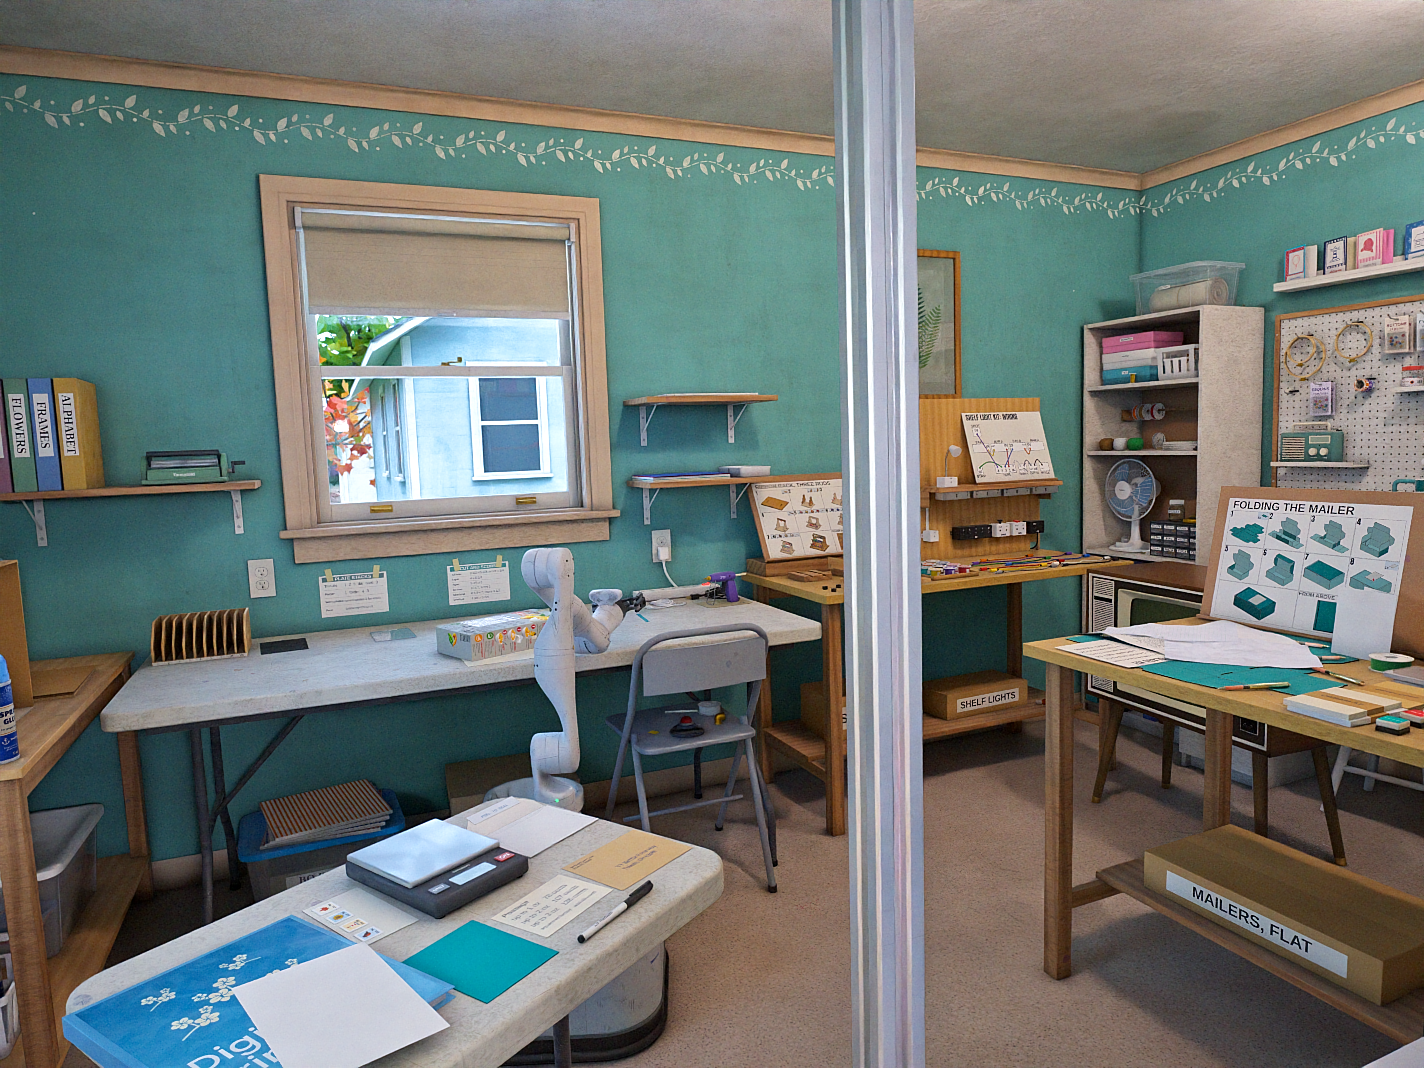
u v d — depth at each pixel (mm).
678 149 3163
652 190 3138
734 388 3320
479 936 1047
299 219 2693
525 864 1192
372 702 2225
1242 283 3615
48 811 2394
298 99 2676
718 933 2366
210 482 2607
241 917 1109
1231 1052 1836
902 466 303
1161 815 2985
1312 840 2761
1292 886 1893
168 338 2600
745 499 3373
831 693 2871
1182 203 3838
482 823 1349
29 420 2285
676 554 3281
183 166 2580
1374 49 2683
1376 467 3175
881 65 287
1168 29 2516
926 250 3578
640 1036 1909
